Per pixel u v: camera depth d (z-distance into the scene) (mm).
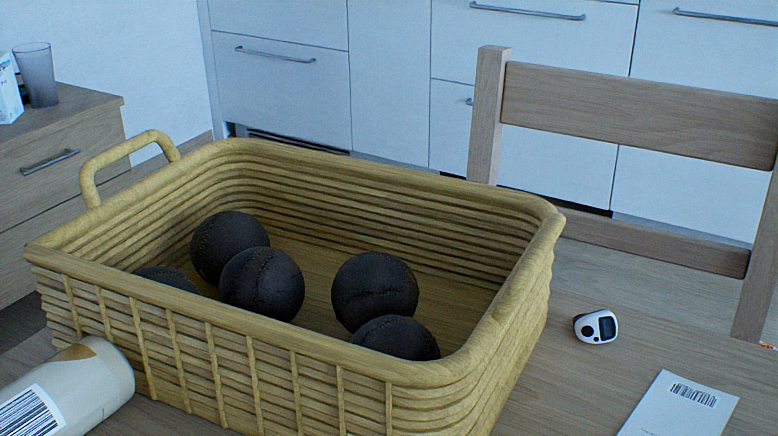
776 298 1931
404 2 2208
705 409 528
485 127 989
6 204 1694
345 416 451
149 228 641
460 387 425
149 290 483
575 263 2095
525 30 2051
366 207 672
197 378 506
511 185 2290
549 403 539
